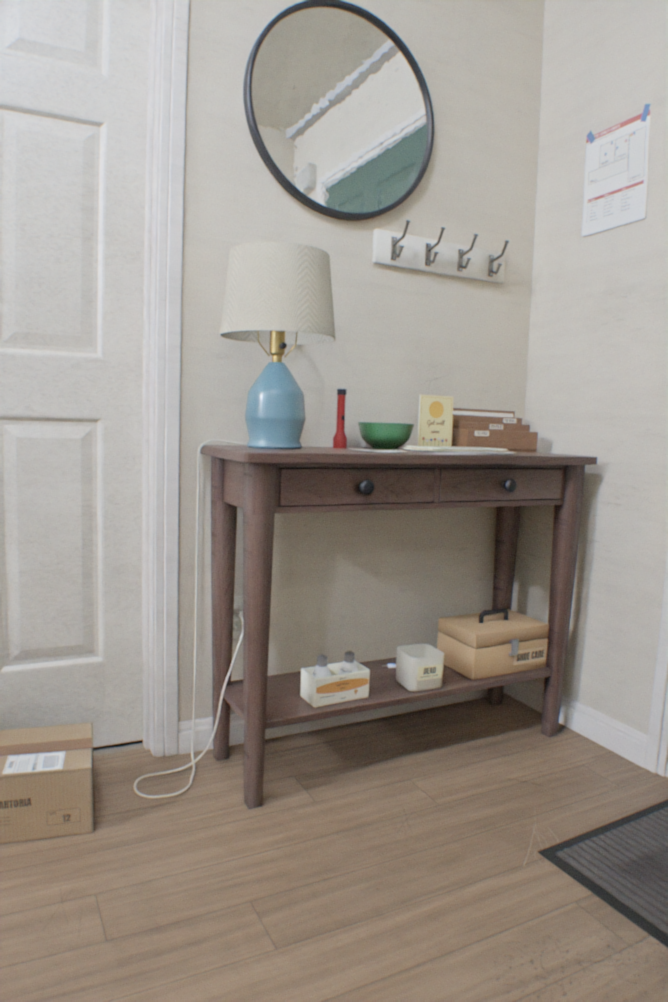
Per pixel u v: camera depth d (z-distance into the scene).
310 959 1.074
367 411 1.884
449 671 1.855
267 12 1.624
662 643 1.686
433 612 2.070
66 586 1.658
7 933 1.093
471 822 1.480
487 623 1.887
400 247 1.801
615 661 1.837
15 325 1.538
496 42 1.931
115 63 1.557
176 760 1.710
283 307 1.451
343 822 1.467
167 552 1.664
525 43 1.977
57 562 1.642
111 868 1.278
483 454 1.679
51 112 1.512
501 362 2.073
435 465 1.626
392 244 1.833
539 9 1.986
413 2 1.797
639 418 1.753
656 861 1.340
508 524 2.045
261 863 1.316
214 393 1.684
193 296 1.632
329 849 1.369
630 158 1.744
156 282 1.589
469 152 1.933
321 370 1.807
